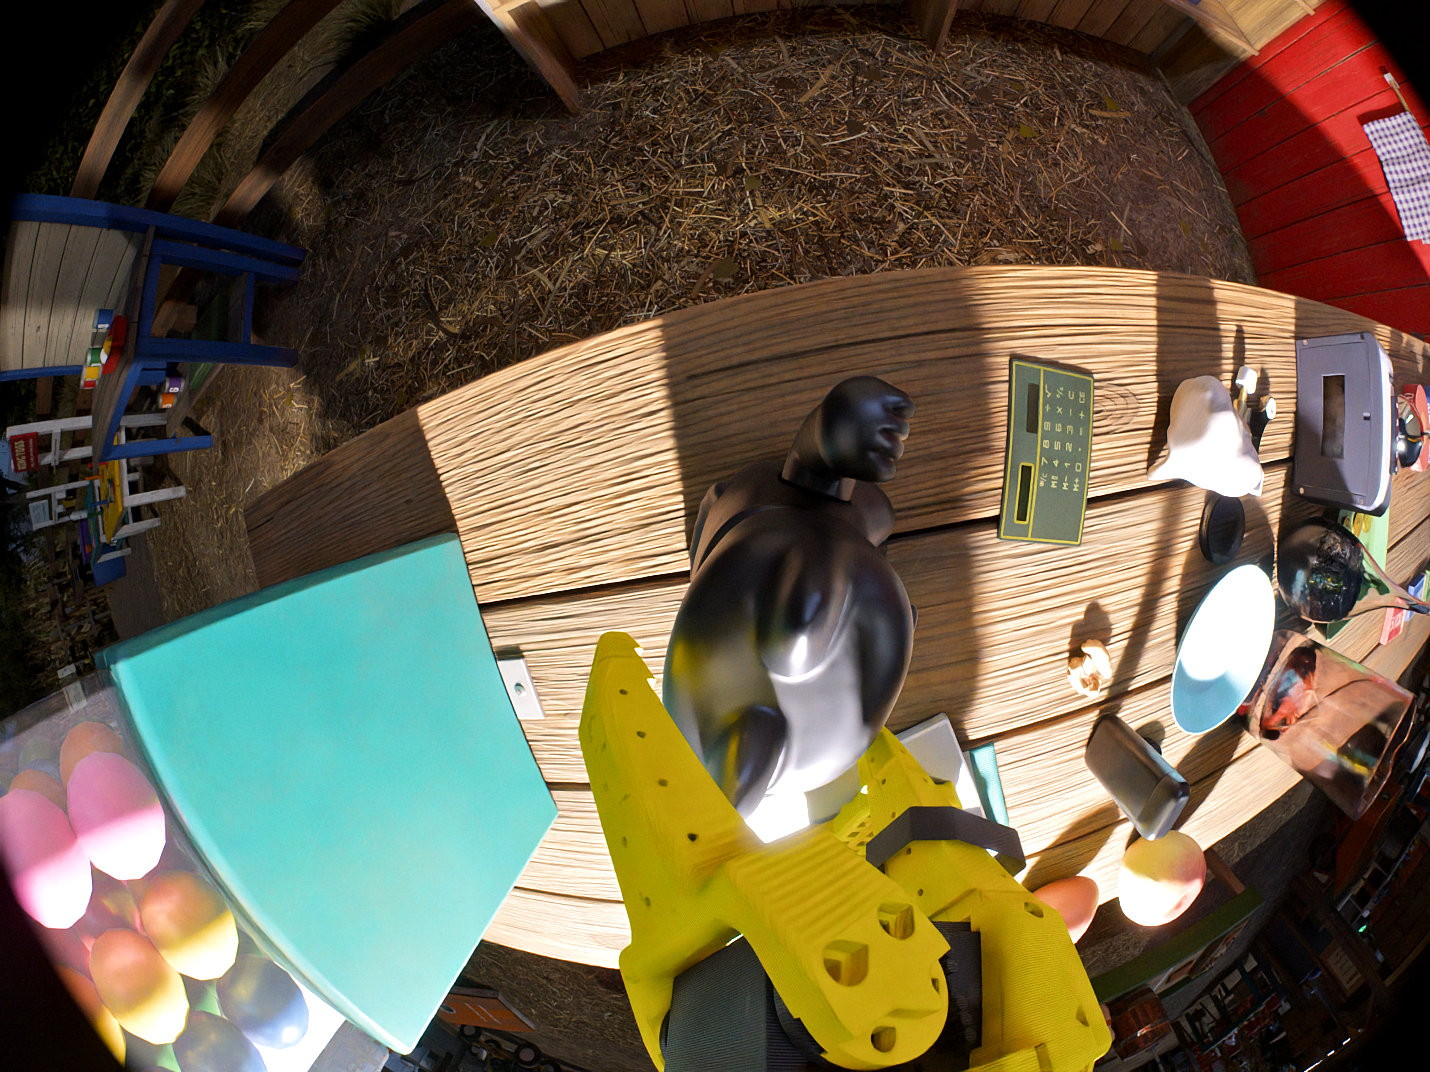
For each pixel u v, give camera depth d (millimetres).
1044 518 200
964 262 947
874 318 194
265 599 107
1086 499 196
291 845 86
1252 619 185
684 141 946
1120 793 176
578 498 224
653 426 213
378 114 948
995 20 699
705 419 211
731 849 54
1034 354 187
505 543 233
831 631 75
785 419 207
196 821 53
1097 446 192
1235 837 1183
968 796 224
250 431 1273
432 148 983
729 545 93
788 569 79
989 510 205
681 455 215
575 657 242
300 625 121
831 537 88
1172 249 826
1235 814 223
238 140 952
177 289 762
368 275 1093
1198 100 544
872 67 836
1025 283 180
